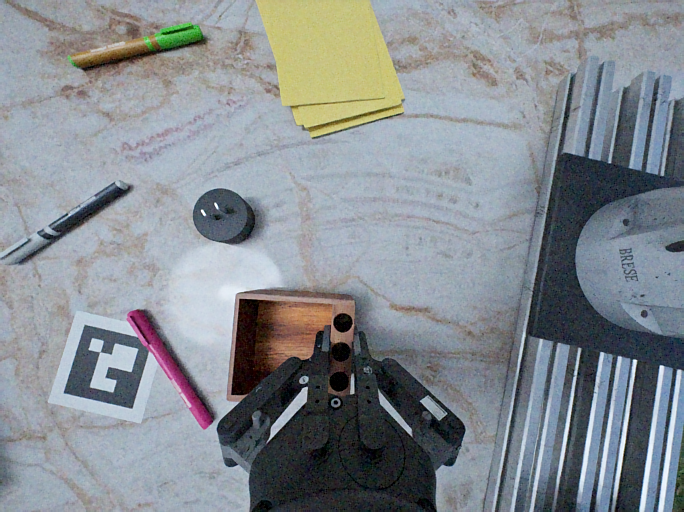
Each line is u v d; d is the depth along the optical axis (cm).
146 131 22.4
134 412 21.0
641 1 25.0
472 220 23.1
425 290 22.6
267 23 22.4
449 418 11.1
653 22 25.0
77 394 20.9
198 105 22.7
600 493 19.2
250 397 12.0
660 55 24.8
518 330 22.2
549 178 22.6
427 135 23.4
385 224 22.8
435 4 24.2
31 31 22.5
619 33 24.8
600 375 19.7
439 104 23.6
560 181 19.8
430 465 9.4
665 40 24.9
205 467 21.0
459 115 23.6
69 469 20.6
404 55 23.8
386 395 14.7
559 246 19.5
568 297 19.3
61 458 20.7
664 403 19.8
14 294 21.2
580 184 19.9
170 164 22.3
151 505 20.7
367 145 23.1
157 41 21.9
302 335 21.3
